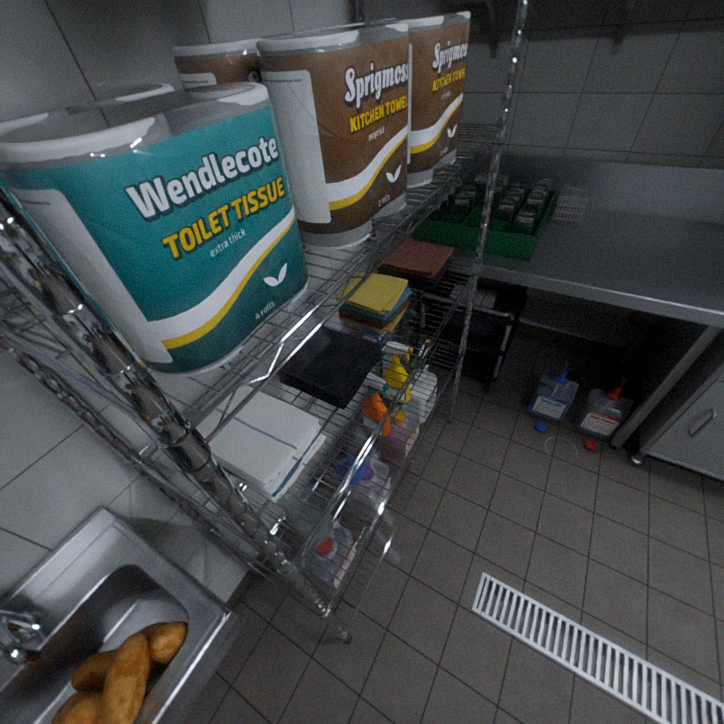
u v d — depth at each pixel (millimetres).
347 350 876
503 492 1595
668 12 1193
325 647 1252
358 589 1370
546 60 1417
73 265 253
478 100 1615
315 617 1317
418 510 1567
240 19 669
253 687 1191
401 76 448
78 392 623
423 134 582
